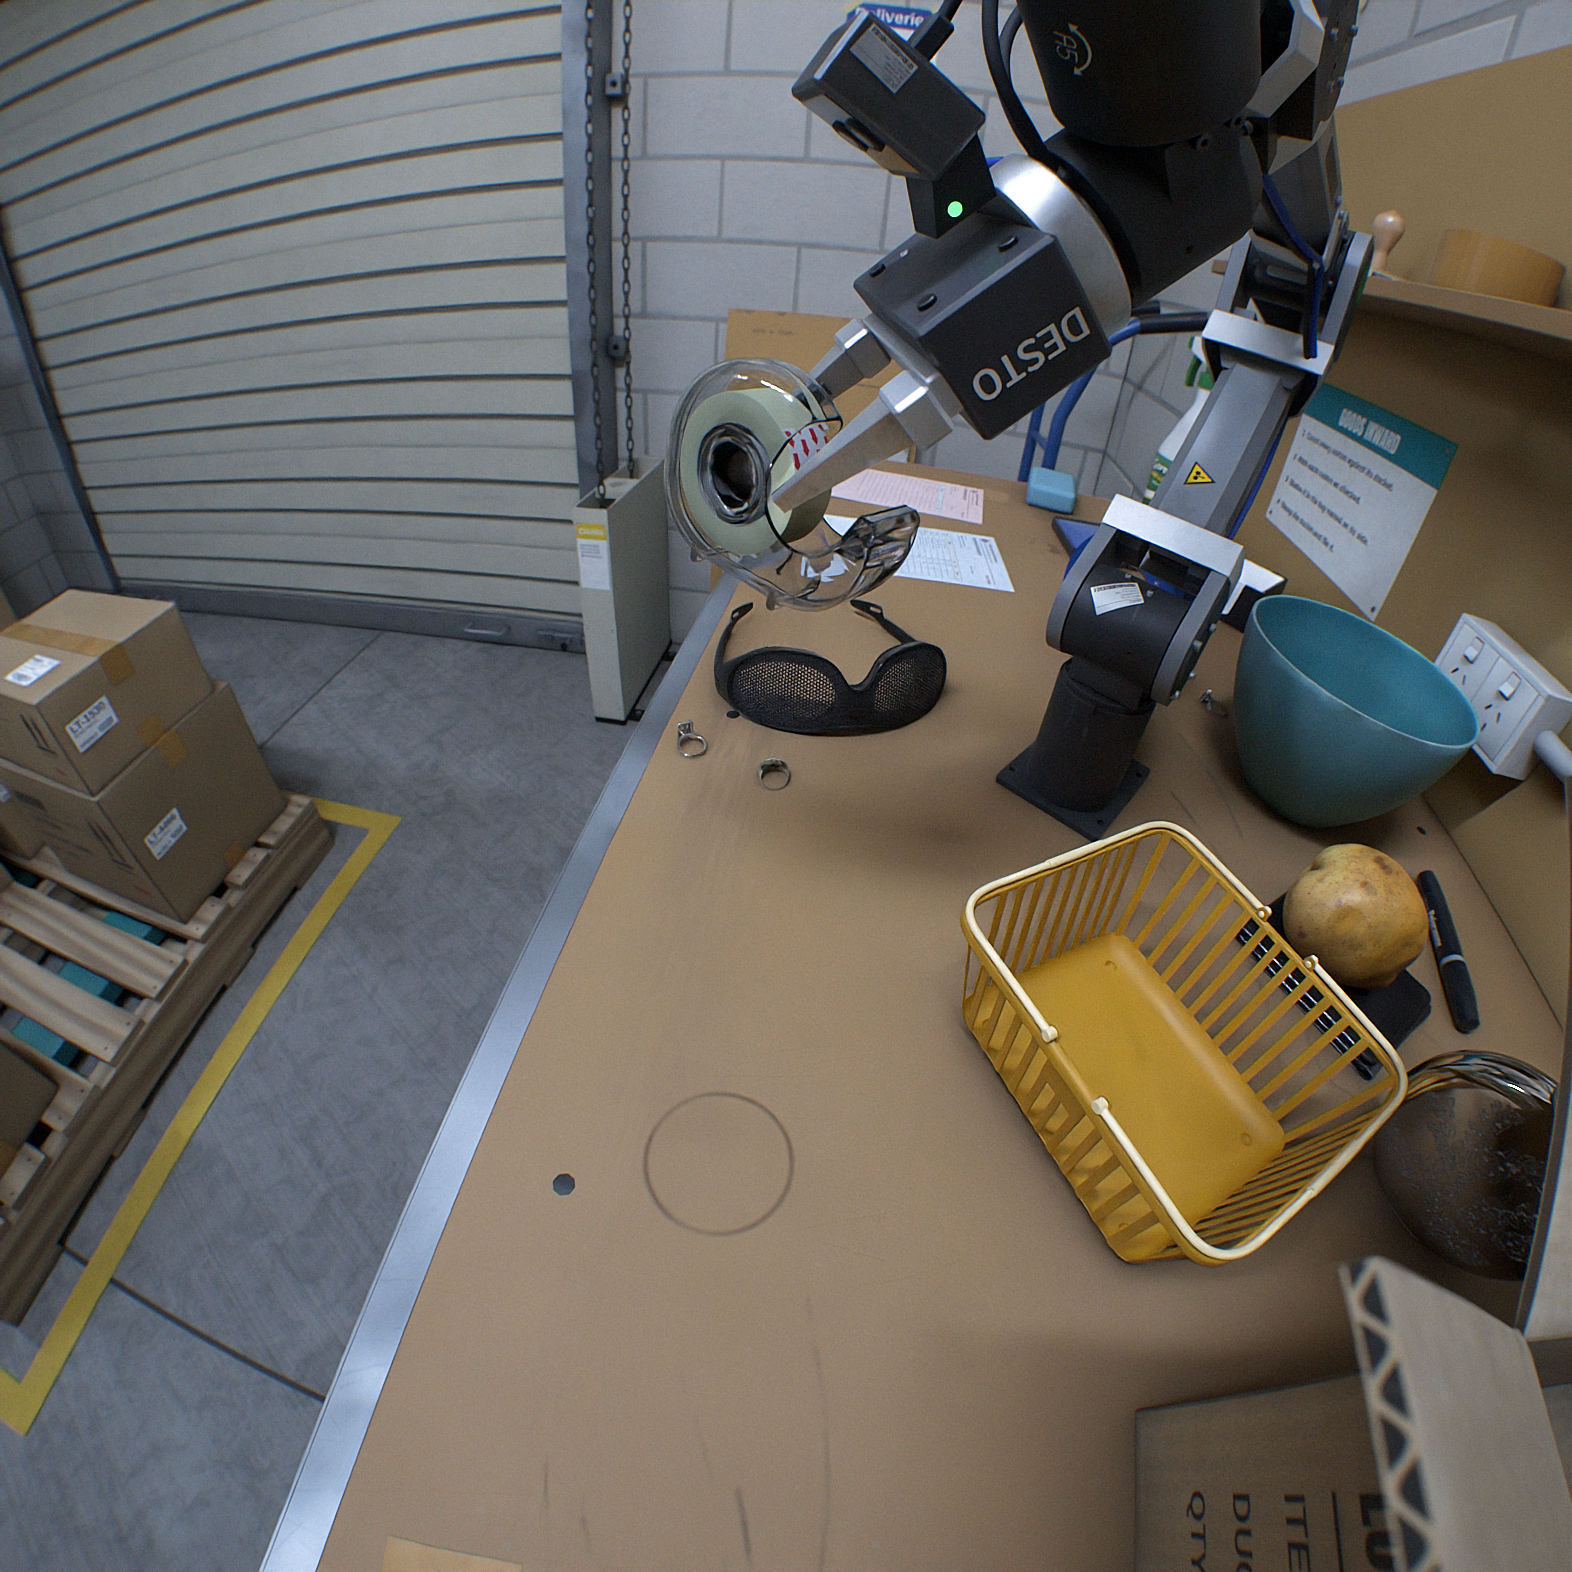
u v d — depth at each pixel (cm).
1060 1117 28.8
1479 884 41.6
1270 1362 20.4
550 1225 24.1
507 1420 18.5
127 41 106.3
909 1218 25.6
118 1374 64.4
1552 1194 8.8
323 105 122.8
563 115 121.4
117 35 104.8
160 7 101.7
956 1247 24.7
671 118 129.0
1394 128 47.7
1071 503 89.0
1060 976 34.5
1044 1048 23.8
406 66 117.4
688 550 204.7
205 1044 108.9
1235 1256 17.3
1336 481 64.8
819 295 153.5
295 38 110.7
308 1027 116.0
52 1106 80.0
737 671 48.4
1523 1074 19.6
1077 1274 23.8
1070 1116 24.1
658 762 45.5
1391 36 48.3
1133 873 40.9
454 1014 123.2
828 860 40.2
